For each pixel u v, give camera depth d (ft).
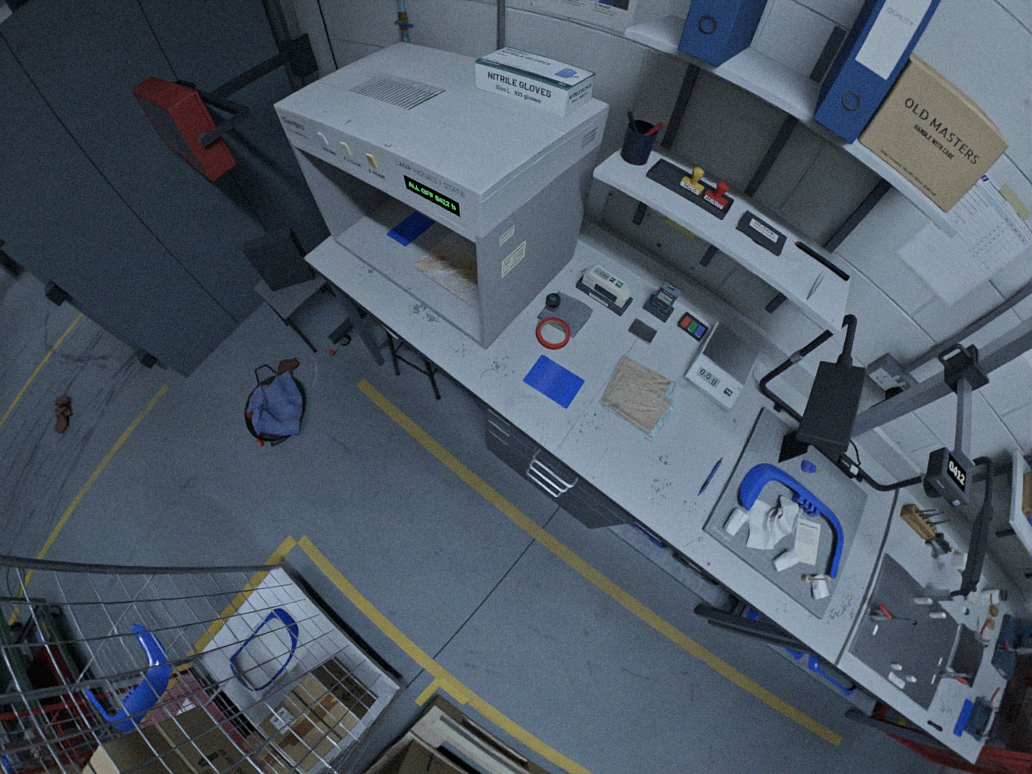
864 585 2.611
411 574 5.476
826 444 1.787
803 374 3.257
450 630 5.143
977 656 1.918
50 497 5.626
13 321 7.795
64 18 1.682
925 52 0.917
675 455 3.225
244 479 6.018
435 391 6.354
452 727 4.092
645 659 4.886
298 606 4.465
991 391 1.731
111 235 4.025
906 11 0.588
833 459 3.053
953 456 1.403
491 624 5.180
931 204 1.098
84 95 2.549
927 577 2.526
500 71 2.245
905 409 2.176
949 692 1.876
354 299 3.905
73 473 5.894
